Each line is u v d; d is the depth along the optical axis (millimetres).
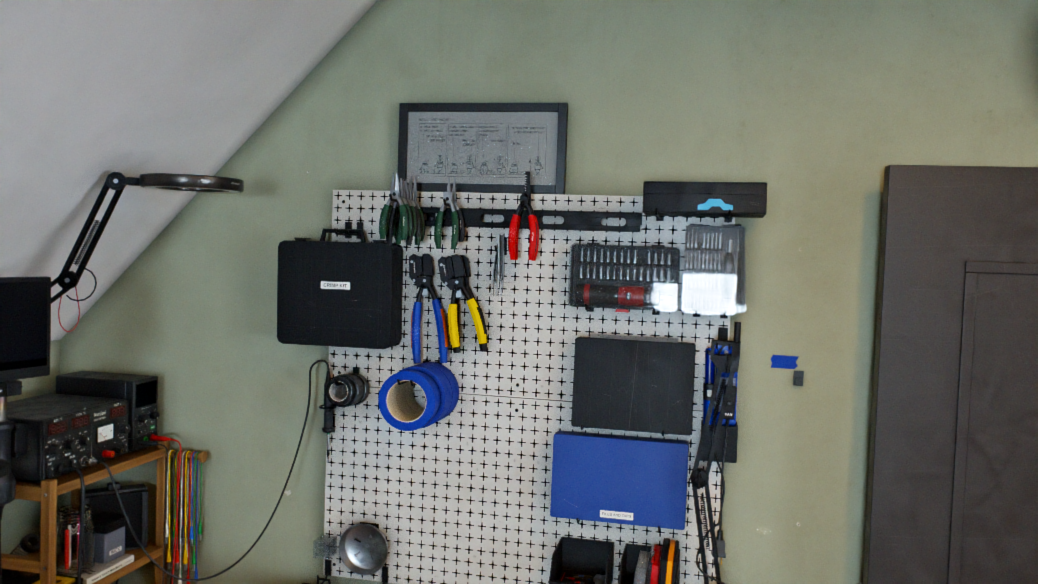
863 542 1655
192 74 1564
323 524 1893
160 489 1928
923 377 1523
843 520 1661
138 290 1971
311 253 1780
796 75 1652
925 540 1533
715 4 1679
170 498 1972
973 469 1515
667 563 1587
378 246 1748
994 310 1500
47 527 1592
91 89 1399
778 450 1683
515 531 1778
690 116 1697
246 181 1904
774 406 1681
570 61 1743
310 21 1705
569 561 1753
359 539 1841
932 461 1526
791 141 1658
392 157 1830
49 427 1610
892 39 1613
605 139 1733
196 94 1623
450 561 1811
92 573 1729
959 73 1591
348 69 1845
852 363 1648
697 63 1690
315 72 1861
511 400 1771
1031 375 1494
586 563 1746
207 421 1945
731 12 1673
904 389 1529
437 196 1789
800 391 1670
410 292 1809
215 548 1952
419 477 1819
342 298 1770
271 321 1903
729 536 1708
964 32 1587
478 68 1784
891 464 1537
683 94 1698
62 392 1881
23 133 1366
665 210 1580
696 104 1693
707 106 1689
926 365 1522
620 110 1725
